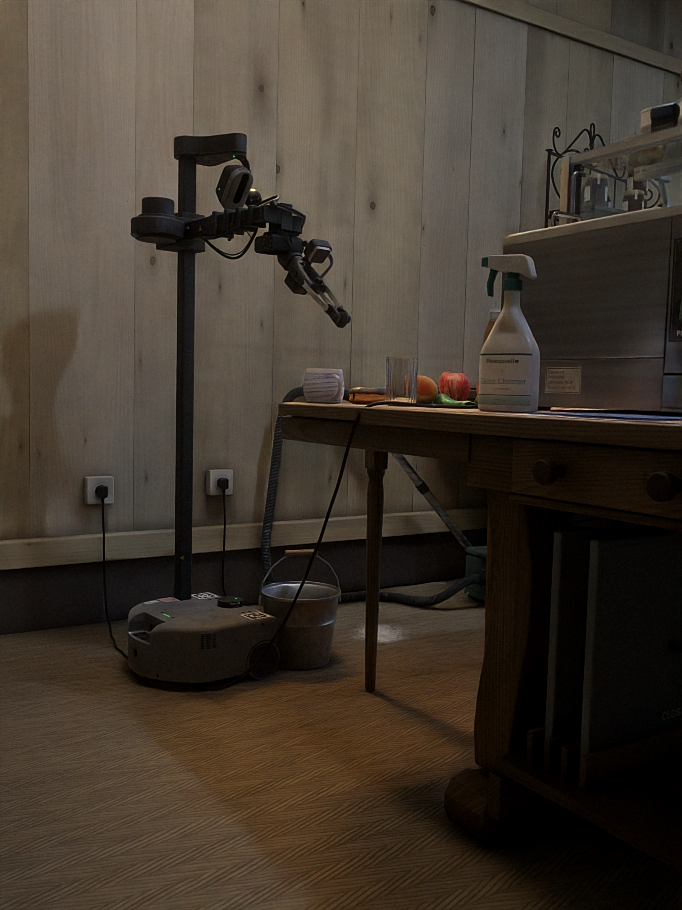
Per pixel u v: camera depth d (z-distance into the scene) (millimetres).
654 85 3981
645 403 1507
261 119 2940
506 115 3520
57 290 2624
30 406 2609
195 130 2817
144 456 2814
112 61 2656
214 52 2831
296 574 3125
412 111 3269
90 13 2610
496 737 1485
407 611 2986
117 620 2779
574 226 1633
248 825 1503
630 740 1397
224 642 2169
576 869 1390
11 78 2507
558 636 1396
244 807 1567
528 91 3573
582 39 3688
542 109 3623
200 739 1863
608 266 1567
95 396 2712
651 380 1495
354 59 3116
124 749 1802
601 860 1419
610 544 1332
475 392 3072
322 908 1268
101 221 2678
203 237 2166
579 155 1828
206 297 2885
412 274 3331
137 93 2706
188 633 2131
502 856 1423
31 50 2529
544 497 1313
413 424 1529
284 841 1453
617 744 1380
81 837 1449
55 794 1598
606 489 1212
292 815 1542
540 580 1464
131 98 2697
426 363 3403
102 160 2665
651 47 3950
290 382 3082
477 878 1357
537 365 1470
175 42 2758
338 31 3072
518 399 1468
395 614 2942
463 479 3554
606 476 1211
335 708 2063
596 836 1495
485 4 3392
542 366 1708
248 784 1658
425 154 3319
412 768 1746
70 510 2699
